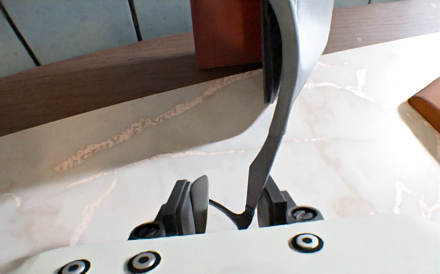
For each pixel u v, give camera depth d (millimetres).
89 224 135
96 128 169
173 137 168
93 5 189
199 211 110
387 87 203
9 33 178
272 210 89
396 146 172
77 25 197
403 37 251
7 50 188
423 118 187
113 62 207
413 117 187
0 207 136
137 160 158
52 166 152
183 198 103
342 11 268
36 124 172
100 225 135
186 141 167
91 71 201
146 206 143
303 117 181
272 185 103
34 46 196
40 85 191
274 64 154
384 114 187
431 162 166
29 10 171
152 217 139
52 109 179
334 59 218
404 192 153
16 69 206
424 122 185
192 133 170
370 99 195
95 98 186
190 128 172
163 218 88
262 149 77
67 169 152
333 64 214
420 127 182
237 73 206
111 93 189
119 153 160
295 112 184
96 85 193
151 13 214
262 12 129
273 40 143
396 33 254
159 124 173
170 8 217
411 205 148
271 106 185
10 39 182
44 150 158
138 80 197
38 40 193
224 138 169
